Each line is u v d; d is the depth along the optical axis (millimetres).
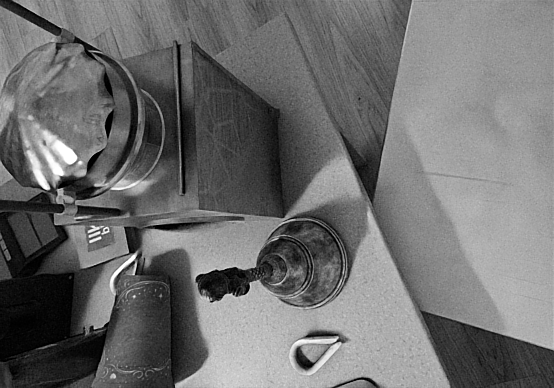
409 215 440
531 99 410
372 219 369
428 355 343
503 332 399
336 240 366
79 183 224
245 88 340
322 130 395
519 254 401
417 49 454
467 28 438
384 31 1135
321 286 351
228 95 309
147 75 275
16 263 489
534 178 403
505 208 408
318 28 1206
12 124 217
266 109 386
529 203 402
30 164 221
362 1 1166
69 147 213
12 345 420
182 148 259
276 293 324
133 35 1457
